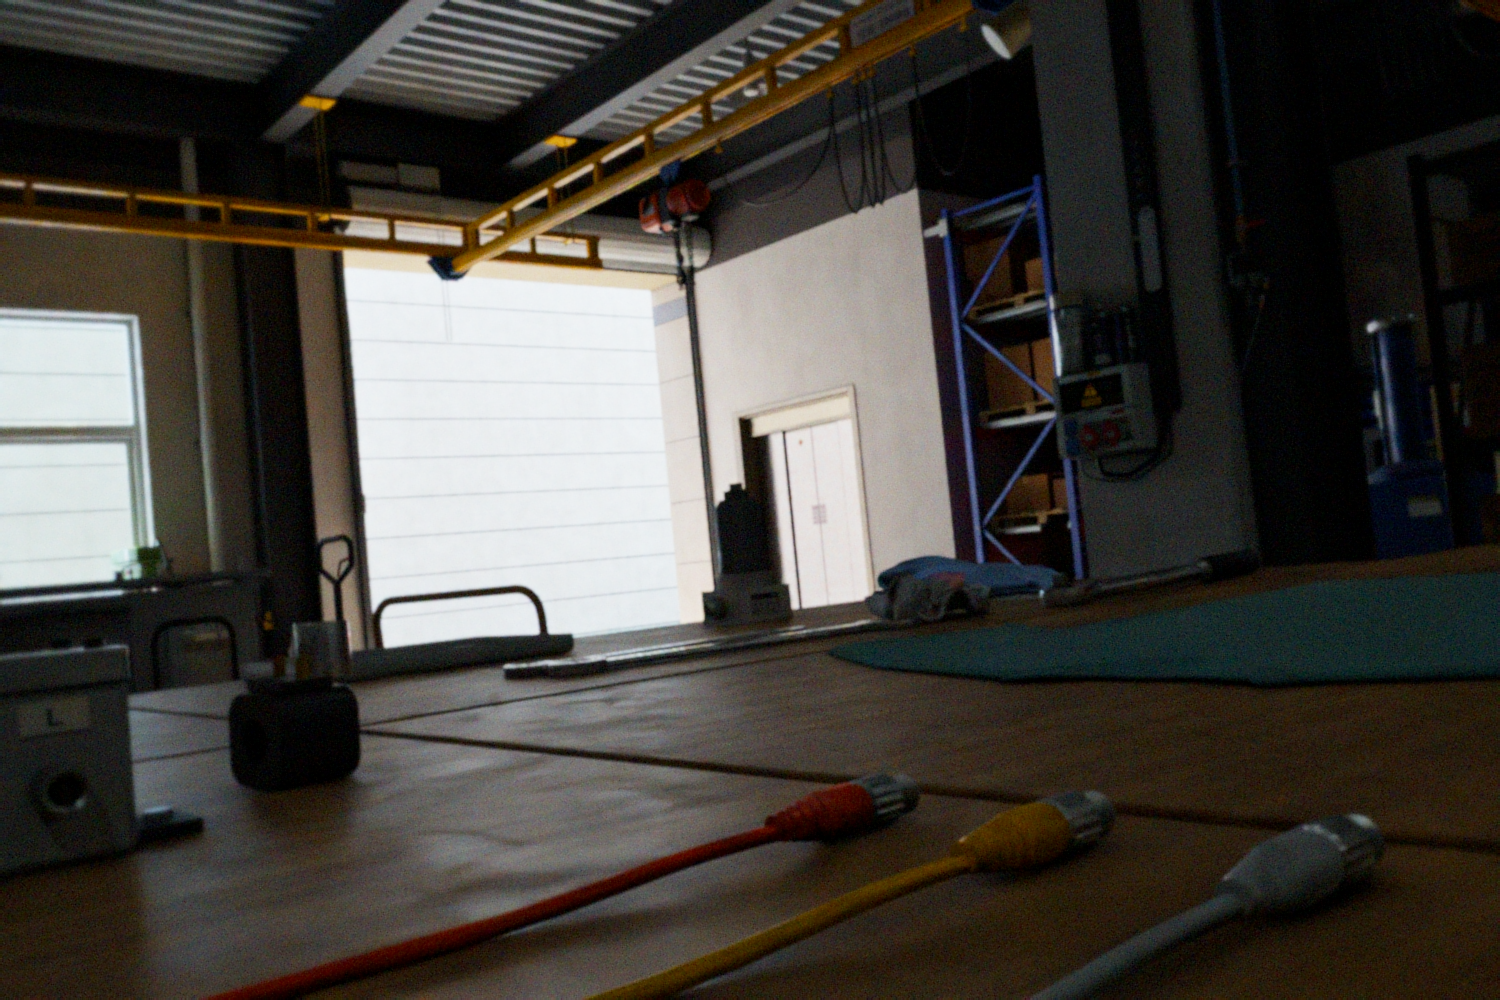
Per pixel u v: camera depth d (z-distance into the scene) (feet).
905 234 36.788
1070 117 13.920
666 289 45.422
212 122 34.188
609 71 34.576
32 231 31.626
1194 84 12.842
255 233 30.637
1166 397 13.087
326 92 31.706
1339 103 37.924
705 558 44.346
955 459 36.285
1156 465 13.260
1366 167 37.402
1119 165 13.478
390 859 1.331
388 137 37.391
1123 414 13.093
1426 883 0.906
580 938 0.972
